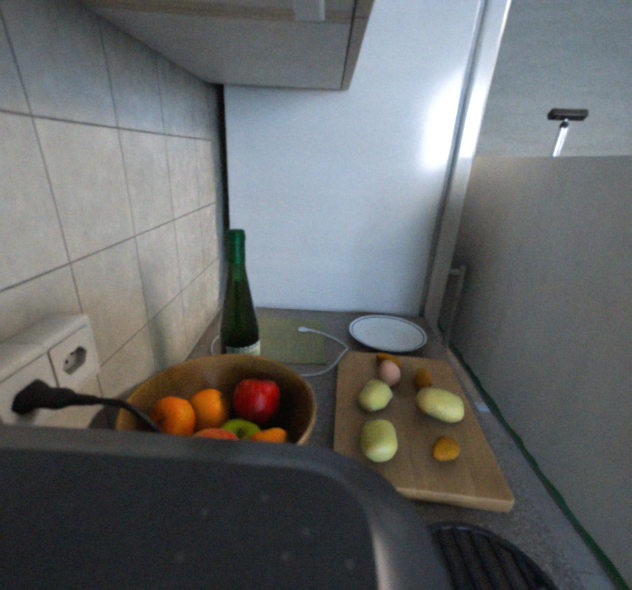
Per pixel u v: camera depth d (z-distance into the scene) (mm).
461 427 593
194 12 402
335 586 113
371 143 872
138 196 550
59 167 387
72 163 406
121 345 530
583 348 633
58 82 381
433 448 505
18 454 154
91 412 469
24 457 153
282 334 903
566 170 699
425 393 603
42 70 361
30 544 121
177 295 727
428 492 475
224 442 180
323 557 121
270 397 520
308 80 723
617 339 562
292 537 126
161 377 533
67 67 393
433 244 979
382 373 673
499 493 478
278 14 392
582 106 2312
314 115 852
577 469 632
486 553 427
